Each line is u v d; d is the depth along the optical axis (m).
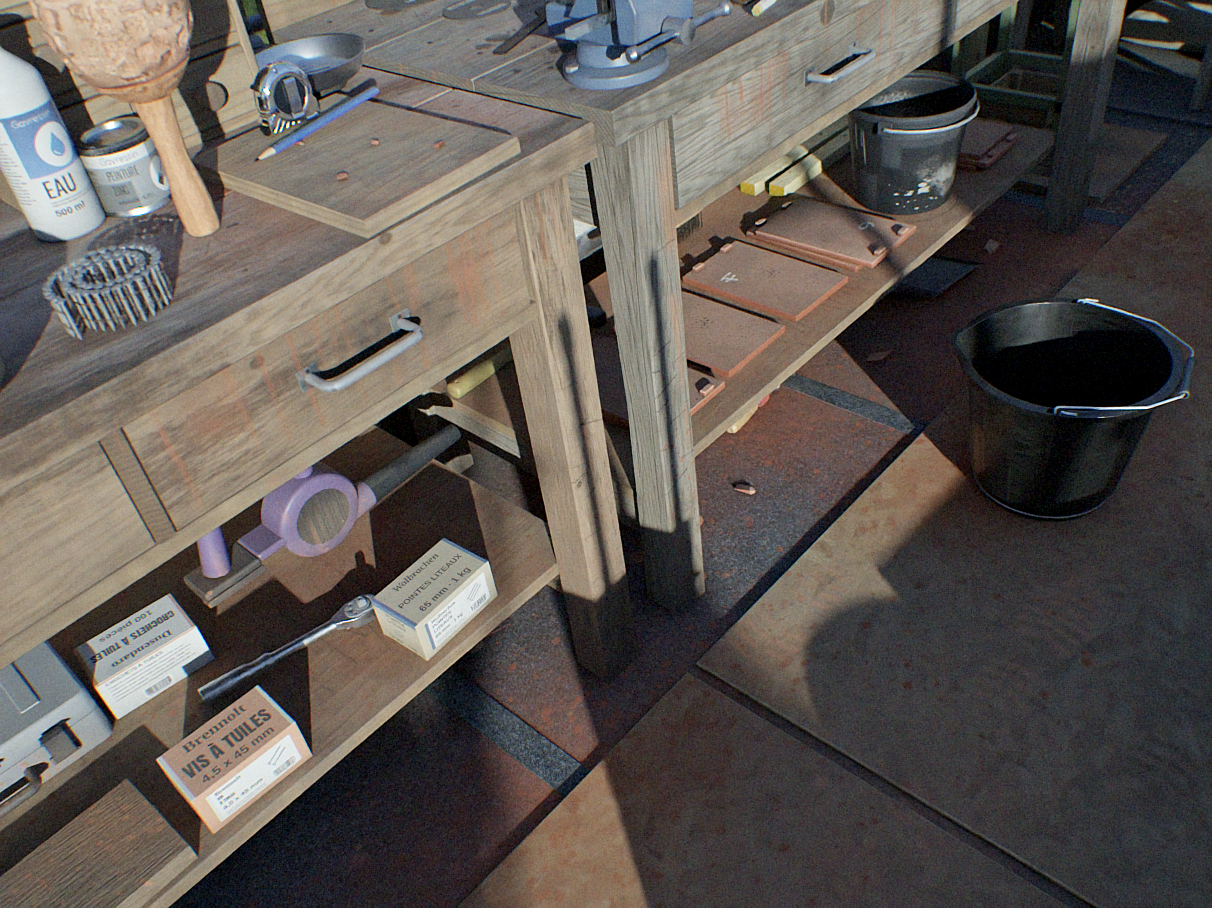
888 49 1.502
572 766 1.471
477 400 1.811
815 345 1.824
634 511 1.612
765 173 2.309
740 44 1.215
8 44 0.988
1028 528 1.712
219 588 1.424
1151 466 1.791
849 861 1.307
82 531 0.840
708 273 2.029
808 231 2.085
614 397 1.727
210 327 0.841
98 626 1.489
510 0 1.459
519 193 1.039
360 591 1.481
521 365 1.241
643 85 1.145
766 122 1.342
